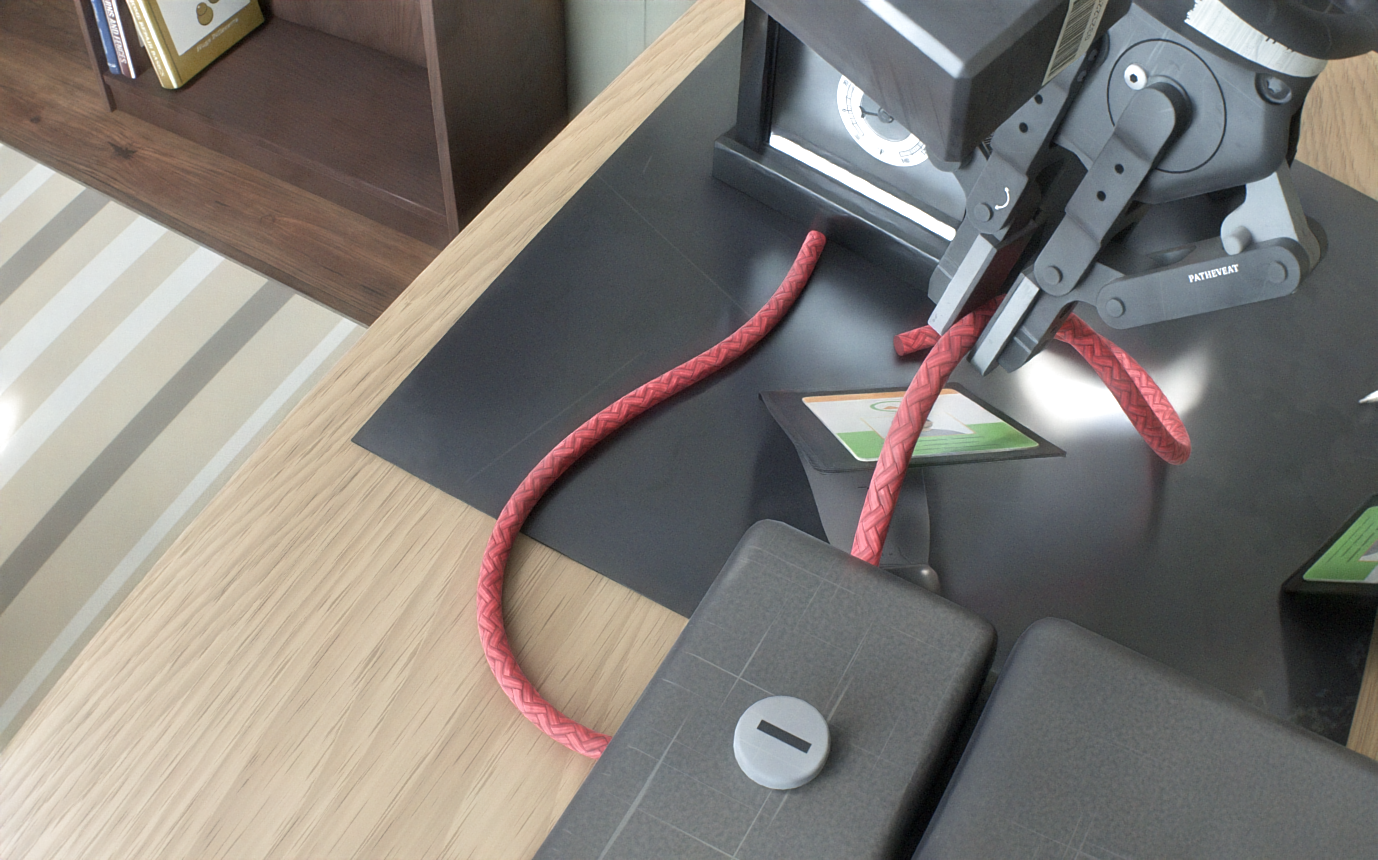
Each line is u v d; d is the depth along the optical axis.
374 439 0.439
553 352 0.467
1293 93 0.238
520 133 1.523
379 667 0.384
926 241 0.477
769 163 0.505
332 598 0.399
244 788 0.355
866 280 0.495
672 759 0.212
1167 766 0.197
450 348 0.467
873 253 0.496
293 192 1.627
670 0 1.405
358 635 0.391
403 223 1.561
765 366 0.465
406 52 1.683
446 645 0.390
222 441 1.354
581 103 1.600
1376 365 0.477
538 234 0.506
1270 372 0.472
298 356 1.436
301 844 0.345
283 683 0.378
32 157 1.674
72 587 1.223
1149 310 0.287
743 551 0.240
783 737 0.211
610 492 0.428
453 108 1.362
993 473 0.437
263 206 1.609
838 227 0.500
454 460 0.434
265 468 0.431
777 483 0.432
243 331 1.459
